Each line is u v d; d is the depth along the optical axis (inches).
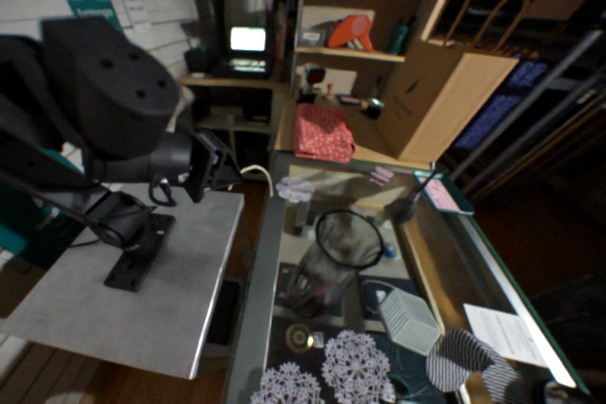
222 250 15.90
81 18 3.83
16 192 18.92
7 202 18.08
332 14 30.67
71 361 28.36
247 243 27.24
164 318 12.39
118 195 11.43
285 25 94.98
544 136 77.76
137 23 31.76
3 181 9.04
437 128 20.33
